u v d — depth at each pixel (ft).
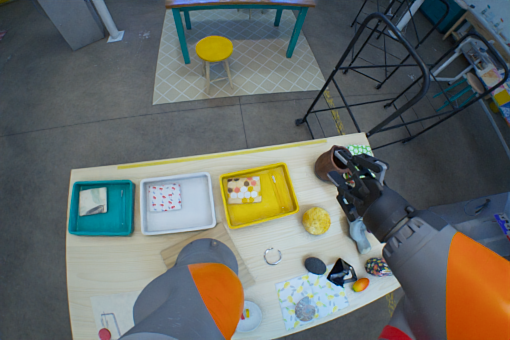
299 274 2.252
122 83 6.061
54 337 2.585
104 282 1.827
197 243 2.111
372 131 3.288
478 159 6.956
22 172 4.169
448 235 0.578
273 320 1.955
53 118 5.100
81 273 1.802
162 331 0.544
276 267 2.262
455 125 7.599
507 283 0.343
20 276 2.989
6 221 3.464
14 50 6.034
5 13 7.137
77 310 1.579
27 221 3.661
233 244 2.299
